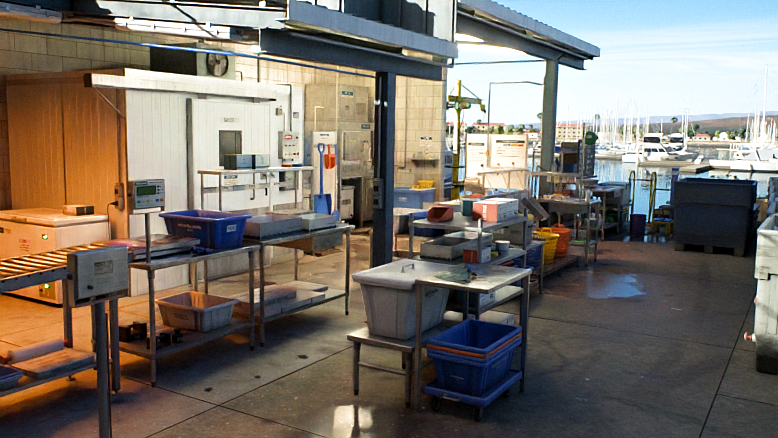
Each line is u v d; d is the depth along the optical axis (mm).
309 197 9880
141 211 7319
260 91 8574
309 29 6656
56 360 4437
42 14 5620
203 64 8899
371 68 5937
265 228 5656
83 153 7483
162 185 4676
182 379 4919
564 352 5693
